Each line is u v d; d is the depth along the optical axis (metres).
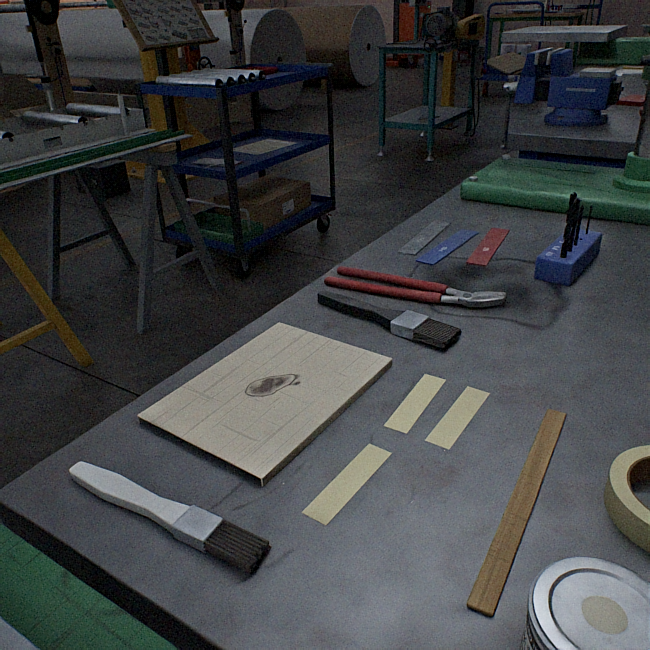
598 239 0.876
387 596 0.408
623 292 0.791
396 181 4.149
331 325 0.744
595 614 0.311
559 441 0.539
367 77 8.272
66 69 4.562
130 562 0.441
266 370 0.642
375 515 0.472
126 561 0.442
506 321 0.735
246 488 0.503
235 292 2.693
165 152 2.184
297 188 3.097
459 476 0.506
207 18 6.634
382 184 4.098
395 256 0.928
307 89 8.306
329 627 0.390
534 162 1.248
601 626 0.305
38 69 6.268
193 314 2.521
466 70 9.475
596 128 1.442
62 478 0.522
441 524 0.461
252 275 2.849
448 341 0.681
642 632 0.301
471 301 0.761
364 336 0.717
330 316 0.764
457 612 0.396
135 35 2.672
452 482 0.500
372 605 0.403
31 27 4.216
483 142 5.077
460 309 0.767
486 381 0.625
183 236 2.841
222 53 6.433
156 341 2.334
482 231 1.007
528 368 0.643
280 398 0.596
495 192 1.115
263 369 0.644
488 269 0.871
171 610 0.405
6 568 0.380
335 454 0.536
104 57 5.659
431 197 3.801
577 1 9.957
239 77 2.512
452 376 0.636
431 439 0.547
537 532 0.451
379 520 0.467
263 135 3.307
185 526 0.451
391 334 0.718
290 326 0.725
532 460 0.513
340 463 0.525
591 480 0.495
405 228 1.035
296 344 0.687
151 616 0.421
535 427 0.557
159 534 0.463
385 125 4.697
